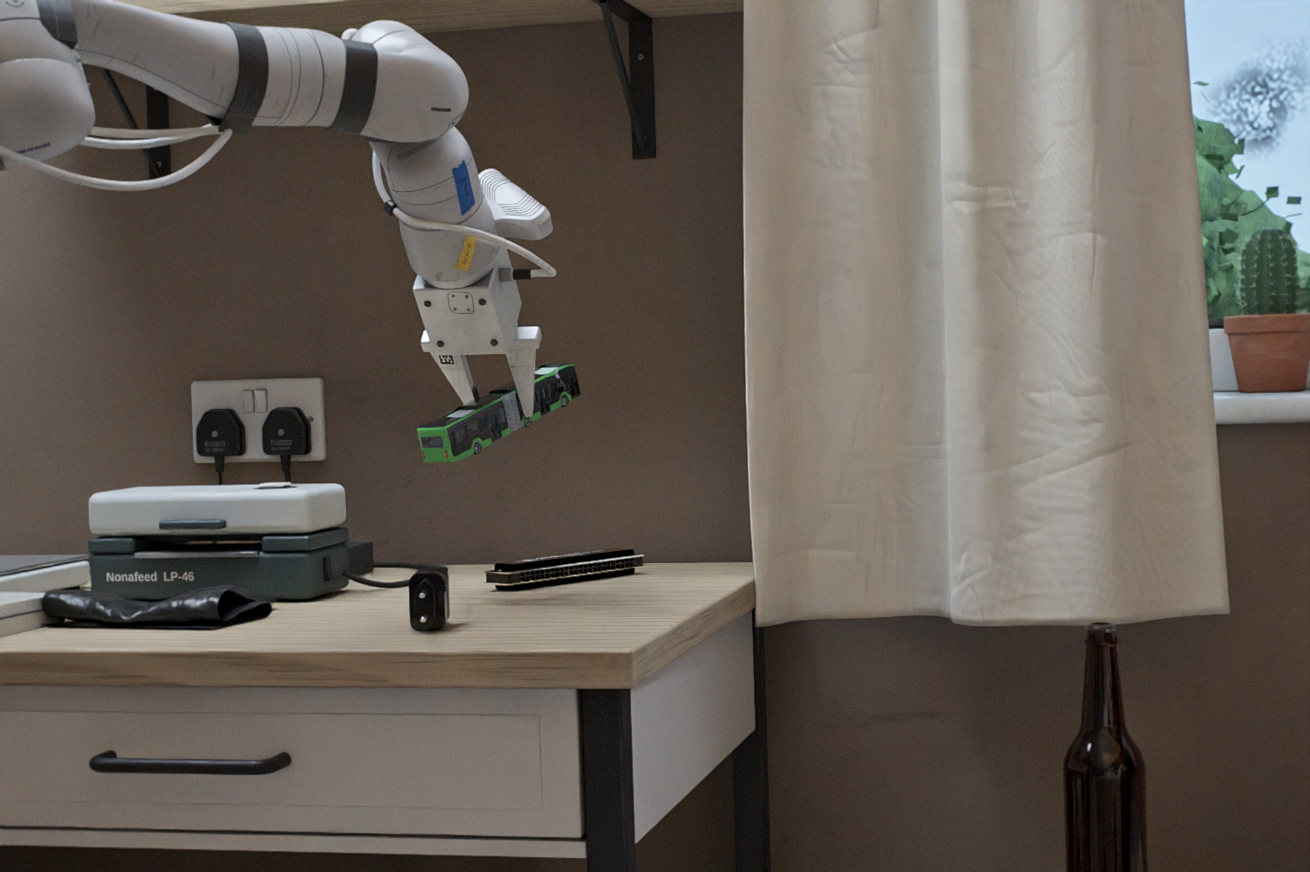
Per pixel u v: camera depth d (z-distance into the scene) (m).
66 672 1.610
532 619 1.705
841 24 2.005
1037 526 1.963
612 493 2.171
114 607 1.732
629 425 2.165
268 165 2.240
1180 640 2.052
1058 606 1.955
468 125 2.190
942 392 2.029
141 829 1.645
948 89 1.963
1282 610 2.030
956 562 1.986
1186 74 1.954
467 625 1.679
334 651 1.562
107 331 2.288
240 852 2.278
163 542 1.964
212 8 2.022
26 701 1.649
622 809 1.544
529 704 1.559
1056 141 1.939
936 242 2.027
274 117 1.541
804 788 2.140
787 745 2.142
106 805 1.638
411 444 2.217
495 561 2.202
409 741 1.580
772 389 1.993
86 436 2.299
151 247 2.273
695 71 2.135
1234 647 2.041
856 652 2.122
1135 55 1.948
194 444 2.262
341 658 1.560
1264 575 2.032
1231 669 2.043
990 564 1.966
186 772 1.581
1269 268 2.111
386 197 1.698
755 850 2.076
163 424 2.278
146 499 1.903
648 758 1.642
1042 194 1.957
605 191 2.160
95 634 1.695
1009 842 2.096
